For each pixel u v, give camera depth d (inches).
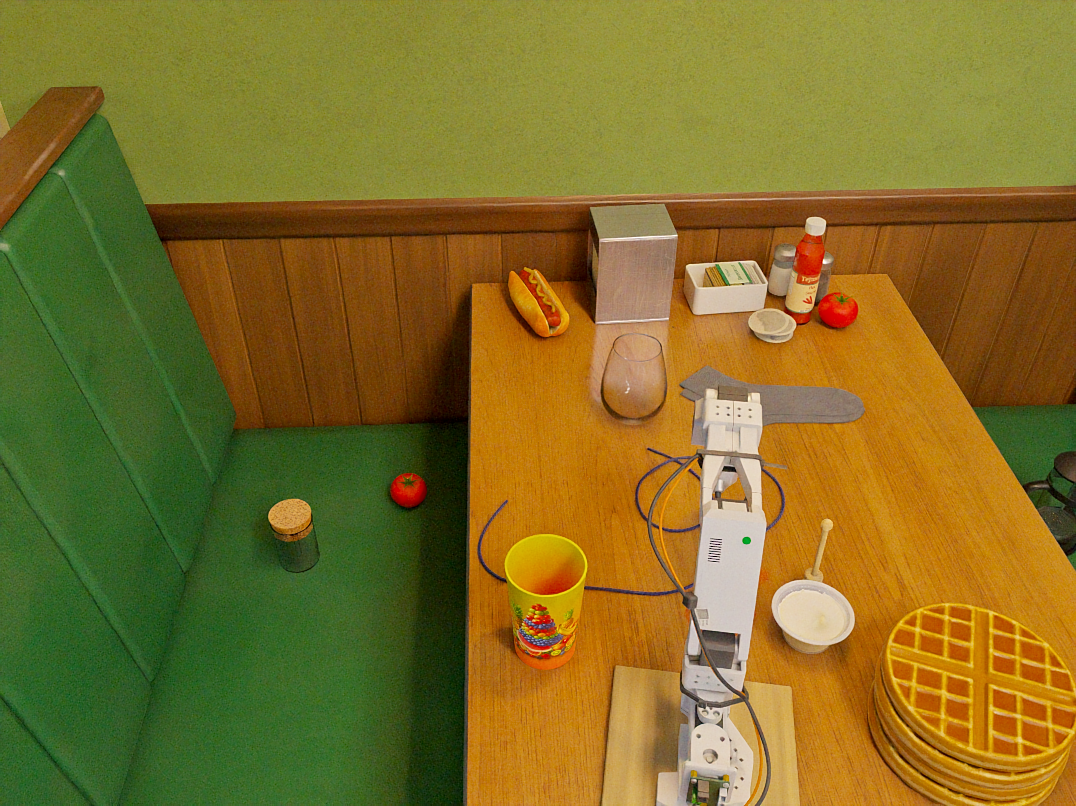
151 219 58.14
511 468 48.06
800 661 39.10
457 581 56.82
